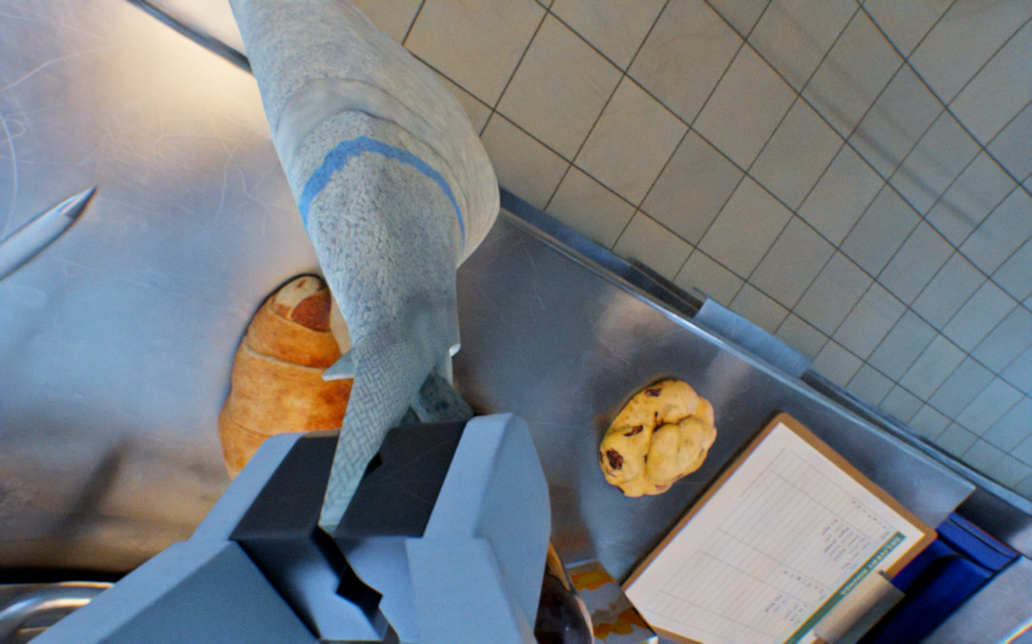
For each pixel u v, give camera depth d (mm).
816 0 1224
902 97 1397
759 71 1254
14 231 249
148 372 290
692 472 449
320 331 284
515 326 343
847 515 535
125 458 305
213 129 253
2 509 299
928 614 727
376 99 143
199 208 265
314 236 95
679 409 392
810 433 468
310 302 278
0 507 298
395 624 60
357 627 62
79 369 279
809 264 1538
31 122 236
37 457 292
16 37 226
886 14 1289
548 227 1041
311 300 278
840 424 479
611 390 388
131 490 314
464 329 333
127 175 251
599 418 396
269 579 59
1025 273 1817
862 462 513
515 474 59
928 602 725
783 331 1616
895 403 1920
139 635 51
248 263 282
